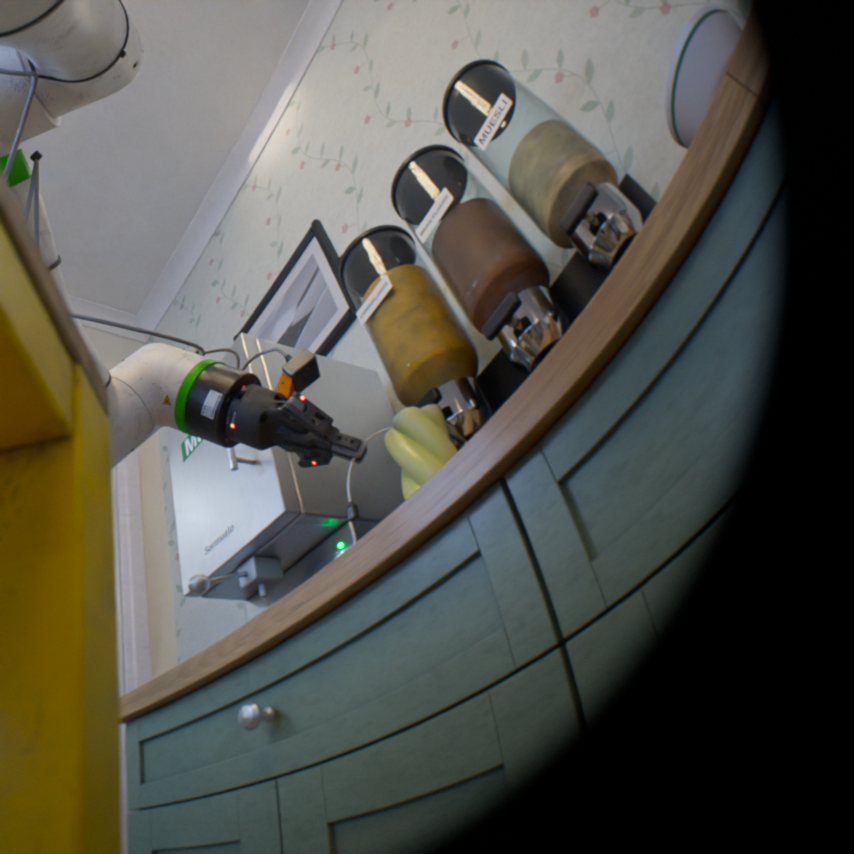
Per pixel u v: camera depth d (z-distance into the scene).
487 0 1.146
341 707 0.443
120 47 0.602
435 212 0.867
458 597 0.391
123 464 2.024
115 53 0.599
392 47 1.496
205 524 0.990
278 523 0.826
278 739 0.492
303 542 0.861
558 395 0.355
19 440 0.197
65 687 0.129
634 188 0.633
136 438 0.802
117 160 2.209
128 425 0.792
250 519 0.876
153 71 2.030
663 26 0.657
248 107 2.089
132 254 2.422
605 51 0.796
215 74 2.029
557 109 0.907
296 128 1.913
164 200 2.293
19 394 0.185
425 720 0.356
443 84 1.264
